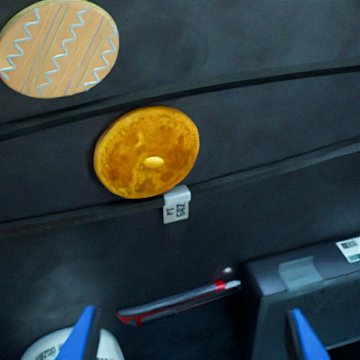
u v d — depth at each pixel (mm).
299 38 519
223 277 696
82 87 471
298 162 601
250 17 490
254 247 680
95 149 516
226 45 500
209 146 563
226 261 680
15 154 499
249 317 699
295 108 569
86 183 543
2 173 506
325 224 697
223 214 629
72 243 584
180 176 559
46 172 520
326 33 526
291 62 533
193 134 536
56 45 441
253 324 691
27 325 637
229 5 477
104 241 596
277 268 681
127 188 547
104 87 486
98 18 439
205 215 621
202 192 582
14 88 452
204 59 501
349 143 613
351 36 537
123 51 472
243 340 736
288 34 513
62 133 501
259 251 688
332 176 648
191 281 682
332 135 608
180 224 617
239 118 554
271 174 597
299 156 605
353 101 588
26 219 542
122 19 455
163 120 512
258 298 659
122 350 721
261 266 683
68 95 480
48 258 586
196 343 764
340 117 596
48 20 428
